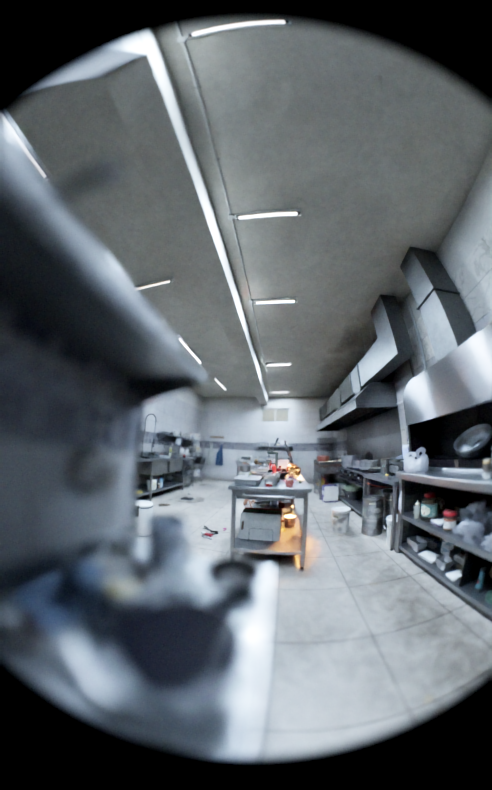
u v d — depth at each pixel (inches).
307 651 21.91
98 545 16.05
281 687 12.87
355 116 22.02
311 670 16.38
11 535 7.40
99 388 19.91
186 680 2.53
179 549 18.37
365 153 32.53
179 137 26.55
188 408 272.60
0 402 9.09
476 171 20.09
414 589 33.93
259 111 24.98
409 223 51.84
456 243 46.22
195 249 63.97
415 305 85.29
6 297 8.14
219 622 6.15
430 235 53.18
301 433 290.39
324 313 116.91
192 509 133.03
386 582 42.10
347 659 17.43
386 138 25.55
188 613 6.51
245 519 78.30
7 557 6.09
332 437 281.81
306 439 286.72
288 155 38.14
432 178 31.60
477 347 36.77
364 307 106.81
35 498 11.03
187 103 20.96
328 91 16.55
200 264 71.17
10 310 9.36
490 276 35.51
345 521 92.85
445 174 27.87
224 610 7.12
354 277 86.26
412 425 75.89
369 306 105.25
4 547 6.26
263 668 5.76
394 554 58.33
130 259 76.59
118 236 63.22
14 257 5.65
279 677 15.42
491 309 38.71
